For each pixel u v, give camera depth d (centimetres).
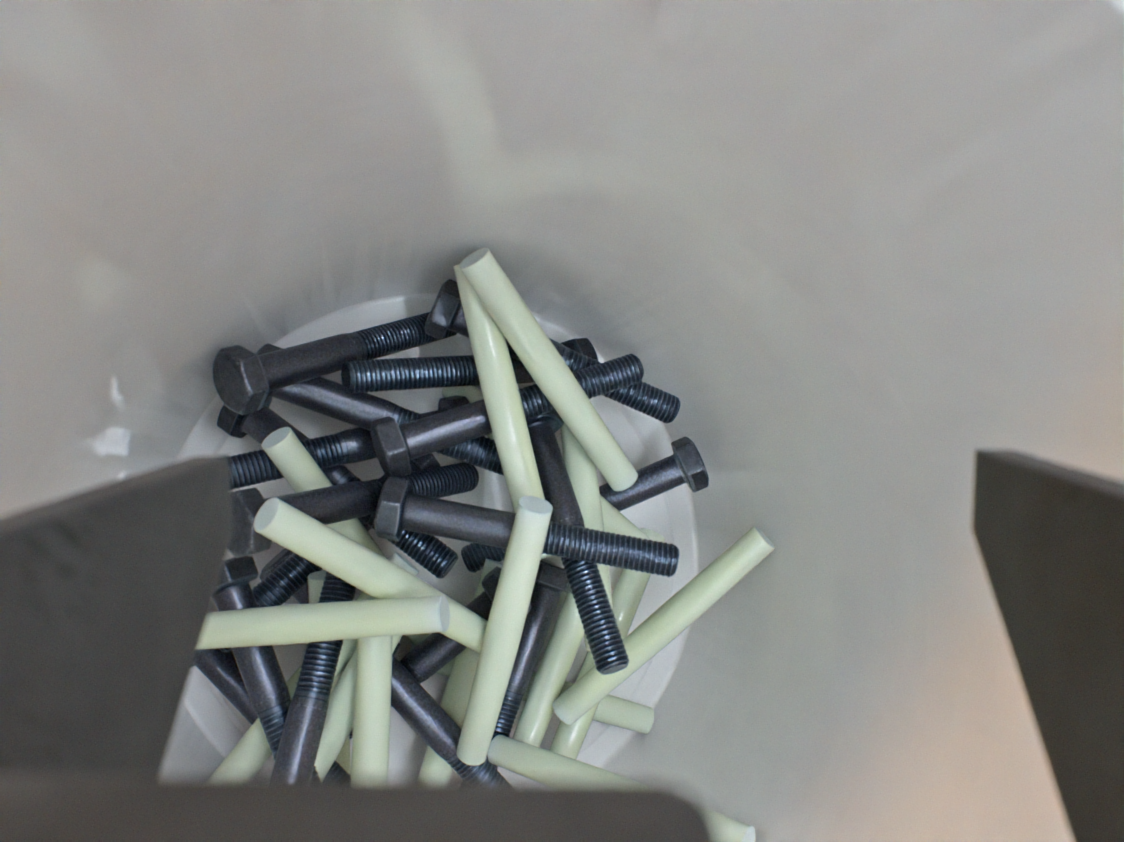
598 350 37.5
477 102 18.9
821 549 30.0
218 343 28.8
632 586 36.2
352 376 30.6
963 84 15.2
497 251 30.1
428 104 18.6
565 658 34.9
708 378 32.2
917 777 24.7
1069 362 18.6
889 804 25.2
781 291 24.8
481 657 30.3
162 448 31.1
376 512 29.2
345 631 27.8
